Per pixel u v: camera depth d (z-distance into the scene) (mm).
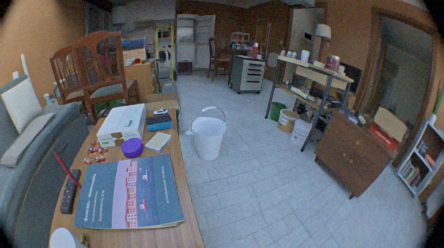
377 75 1594
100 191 255
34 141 289
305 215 596
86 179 268
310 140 1256
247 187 798
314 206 637
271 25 2882
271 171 913
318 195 703
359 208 517
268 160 1008
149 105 1196
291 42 2712
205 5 3326
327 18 1438
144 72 1294
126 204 249
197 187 779
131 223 213
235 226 579
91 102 842
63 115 605
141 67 1253
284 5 2232
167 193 300
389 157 337
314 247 409
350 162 612
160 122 535
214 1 3292
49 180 350
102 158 356
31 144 260
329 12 1338
